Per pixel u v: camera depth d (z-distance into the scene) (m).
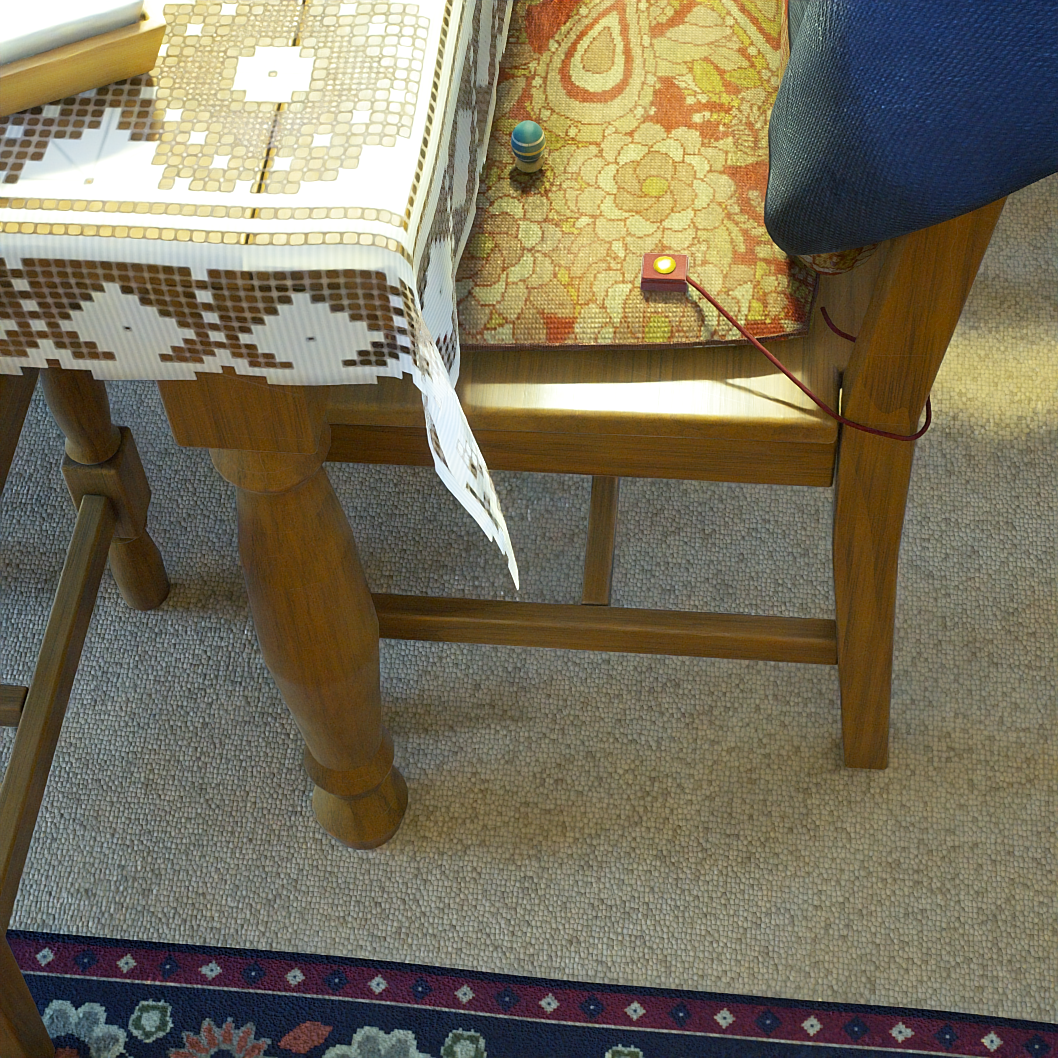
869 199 1.016
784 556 1.725
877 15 0.952
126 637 1.714
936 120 0.940
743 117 1.336
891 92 0.961
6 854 1.411
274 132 0.969
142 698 1.681
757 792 1.608
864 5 0.960
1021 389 1.807
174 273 0.953
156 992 1.538
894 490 1.302
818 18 1.023
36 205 0.954
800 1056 1.488
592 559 1.524
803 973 1.526
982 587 1.699
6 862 1.408
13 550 1.767
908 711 1.640
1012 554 1.715
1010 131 0.918
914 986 1.517
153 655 1.703
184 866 1.598
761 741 1.632
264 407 1.117
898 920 1.545
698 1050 1.494
